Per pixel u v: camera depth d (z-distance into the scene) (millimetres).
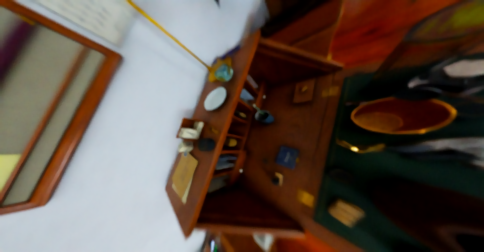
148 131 319
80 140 225
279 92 459
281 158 355
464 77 176
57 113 194
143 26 267
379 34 801
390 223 200
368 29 856
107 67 226
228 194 374
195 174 262
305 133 343
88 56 207
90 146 239
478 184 163
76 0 190
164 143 361
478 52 195
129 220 325
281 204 327
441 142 161
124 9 235
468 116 174
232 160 429
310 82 356
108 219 286
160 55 306
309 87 354
